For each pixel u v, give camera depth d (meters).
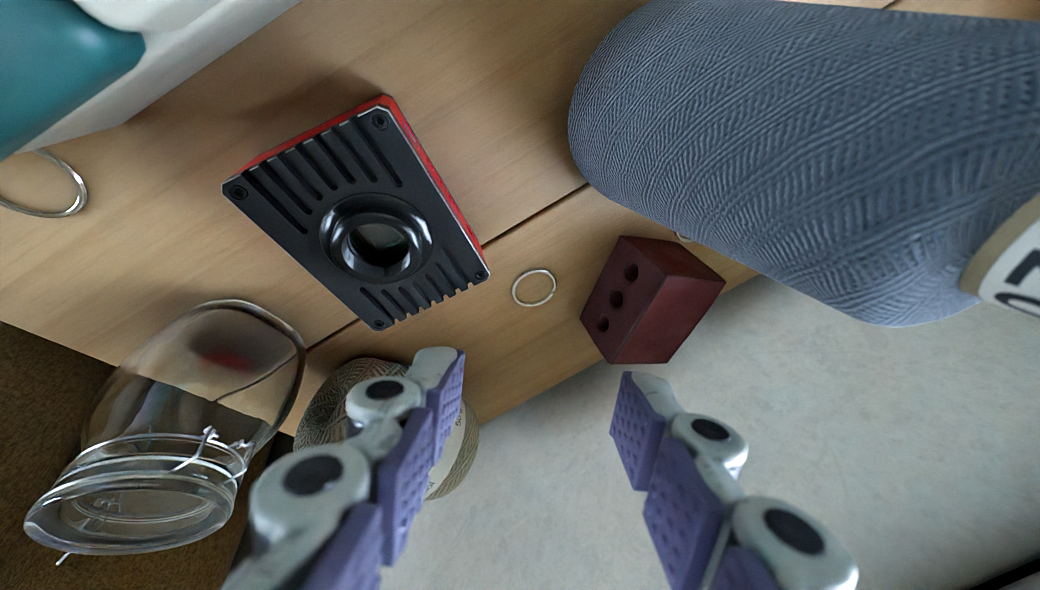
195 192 0.151
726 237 0.103
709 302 0.215
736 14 0.104
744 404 0.257
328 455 0.054
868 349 0.246
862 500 0.198
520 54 0.153
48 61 0.071
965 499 0.182
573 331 0.275
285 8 0.118
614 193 0.158
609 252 0.236
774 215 0.084
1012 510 0.173
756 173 0.085
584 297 0.255
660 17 0.126
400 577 0.283
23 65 0.070
